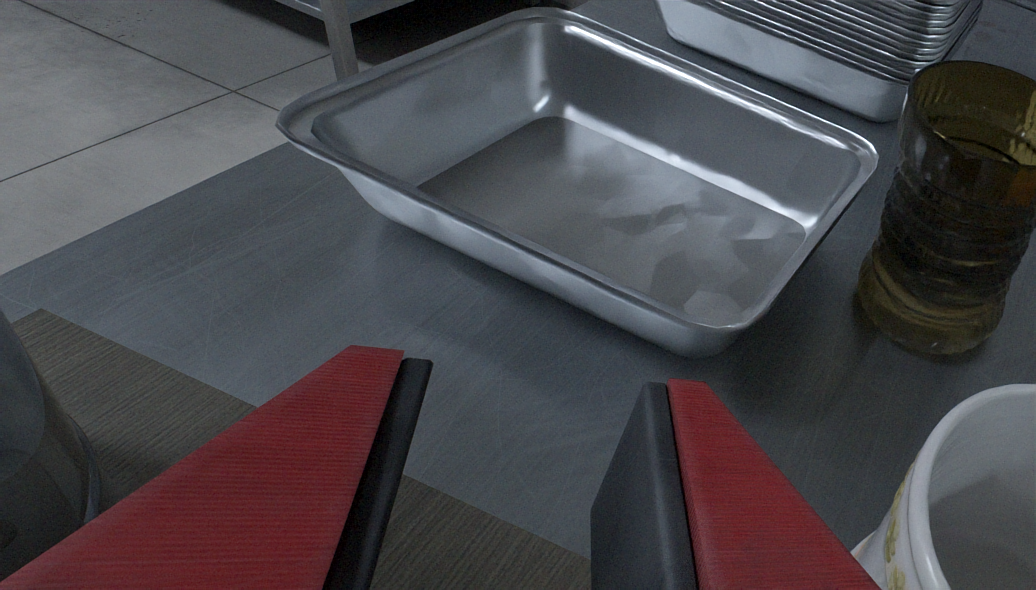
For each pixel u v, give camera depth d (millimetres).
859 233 397
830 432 298
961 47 616
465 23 1923
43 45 1471
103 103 1400
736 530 51
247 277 281
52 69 1430
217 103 1478
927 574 165
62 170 1265
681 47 495
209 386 244
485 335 289
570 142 390
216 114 1455
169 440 229
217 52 1590
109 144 1332
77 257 269
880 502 280
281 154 331
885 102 465
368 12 1614
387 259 304
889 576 182
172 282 271
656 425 58
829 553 52
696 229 365
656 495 52
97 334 247
